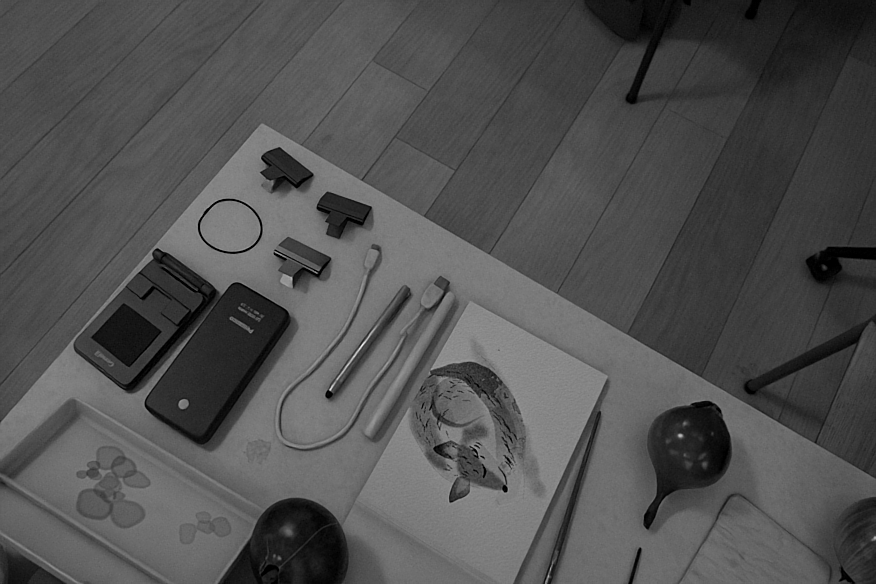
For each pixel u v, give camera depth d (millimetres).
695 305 1570
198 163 1667
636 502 656
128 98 1733
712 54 1867
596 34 1878
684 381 705
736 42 1887
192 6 1860
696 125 1771
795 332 1554
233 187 774
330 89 1770
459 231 1621
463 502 642
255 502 642
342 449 664
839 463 678
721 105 1799
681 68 1843
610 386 700
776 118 1790
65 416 653
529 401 683
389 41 1840
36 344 1474
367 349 701
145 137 1690
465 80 1798
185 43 1809
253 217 760
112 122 1703
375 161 1689
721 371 1510
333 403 682
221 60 1792
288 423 672
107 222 1594
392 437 663
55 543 578
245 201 768
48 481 612
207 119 1718
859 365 1031
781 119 1789
